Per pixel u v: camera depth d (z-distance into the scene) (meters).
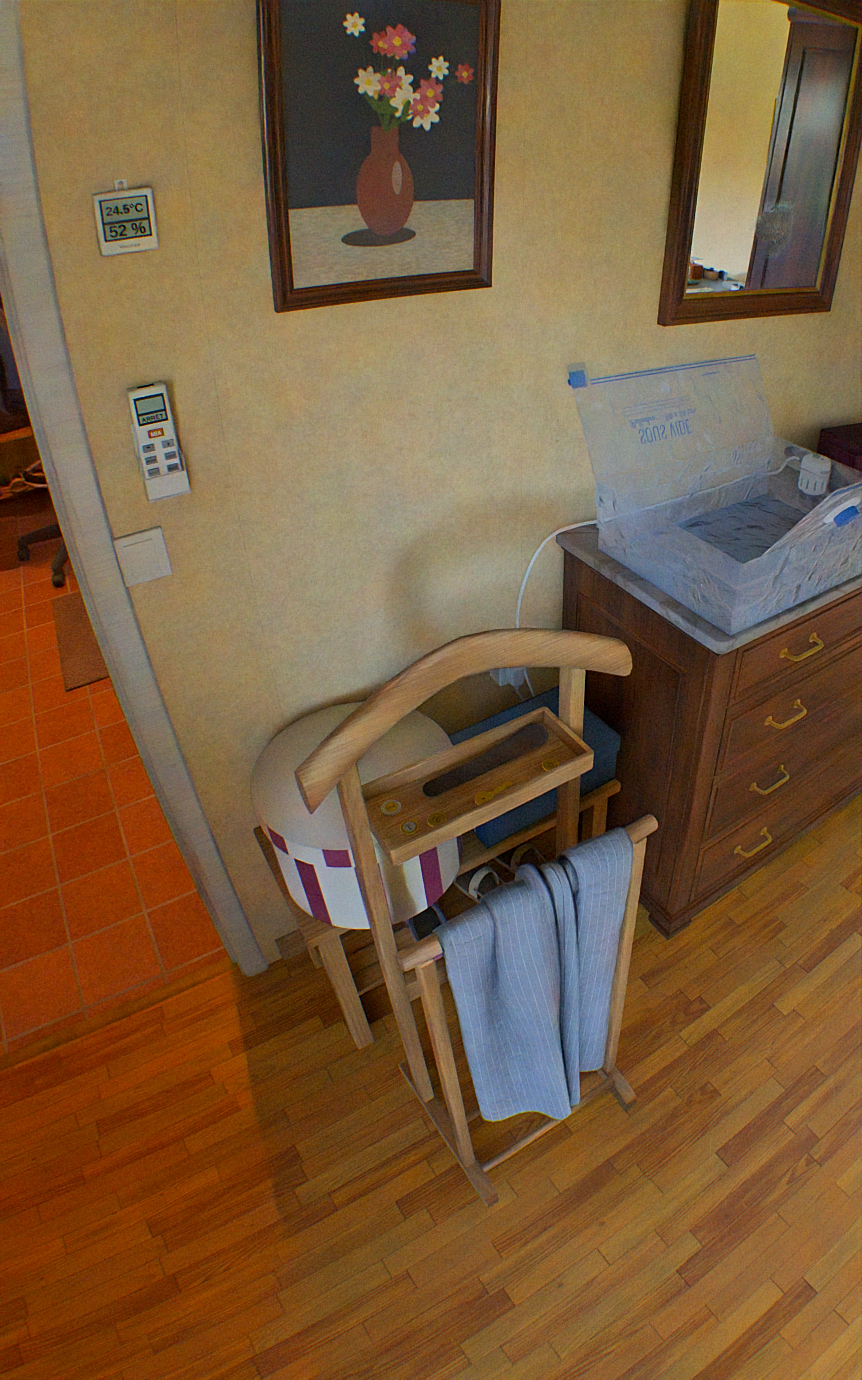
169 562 1.075
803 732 1.636
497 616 1.566
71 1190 1.094
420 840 0.878
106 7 0.700
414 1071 1.241
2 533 3.259
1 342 2.436
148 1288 0.979
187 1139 1.228
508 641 0.911
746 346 1.667
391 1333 0.989
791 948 1.709
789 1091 1.408
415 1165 1.250
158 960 1.557
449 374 1.248
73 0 0.673
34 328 0.817
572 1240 1.152
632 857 0.996
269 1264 1.058
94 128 0.763
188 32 0.773
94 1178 1.124
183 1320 0.947
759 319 1.654
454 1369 0.949
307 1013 1.499
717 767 1.452
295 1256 1.078
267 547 1.180
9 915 1.587
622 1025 1.533
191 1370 0.879
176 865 1.793
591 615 1.554
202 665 1.193
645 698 1.485
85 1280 0.963
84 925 1.603
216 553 1.128
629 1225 1.179
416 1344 0.978
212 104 0.836
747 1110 1.374
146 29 0.742
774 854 1.849
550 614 1.662
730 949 1.706
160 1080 1.320
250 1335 0.949
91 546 0.985
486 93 1.029
